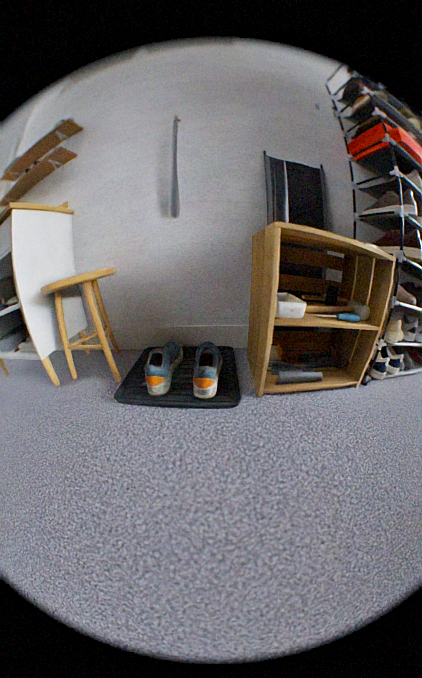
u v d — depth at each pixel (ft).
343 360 1.888
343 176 1.293
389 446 0.964
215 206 1.775
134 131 0.988
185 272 2.228
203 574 0.425
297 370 1.939
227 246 2.051
